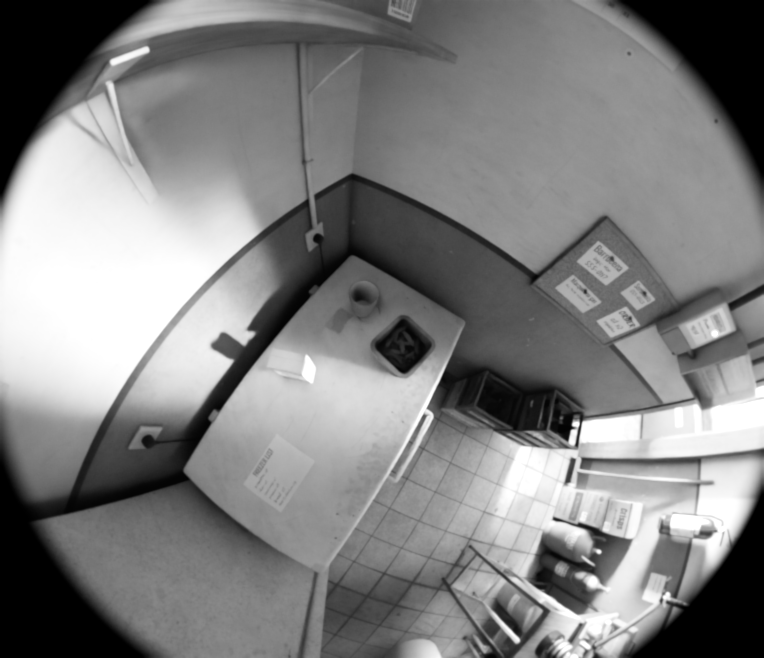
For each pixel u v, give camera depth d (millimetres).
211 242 346
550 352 797
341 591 857
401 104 375
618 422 1767
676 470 586
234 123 223
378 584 919
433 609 843
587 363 701
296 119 318
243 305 552
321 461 558
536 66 178
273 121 281
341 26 73
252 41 99
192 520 363
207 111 170
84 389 167
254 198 379
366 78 337
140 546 167
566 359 765
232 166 282
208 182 261
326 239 770
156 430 368
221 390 630
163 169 175
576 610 489
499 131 333
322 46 207
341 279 818
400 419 650
